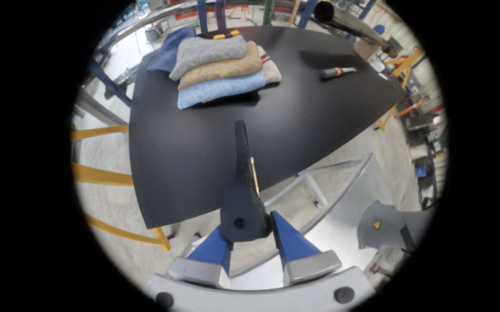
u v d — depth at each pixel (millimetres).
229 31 367
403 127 1760
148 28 1179
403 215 146
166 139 216
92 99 367
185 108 242
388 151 1370
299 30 459
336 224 256
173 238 718
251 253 789
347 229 253
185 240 737
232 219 55
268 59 290
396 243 119
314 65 357
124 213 656
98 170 281
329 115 294
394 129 1601
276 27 429
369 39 338
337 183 1079
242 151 107
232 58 236
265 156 236
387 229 166
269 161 235
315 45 421
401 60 620
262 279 190
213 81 236
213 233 62
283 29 431
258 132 249
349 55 475
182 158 211
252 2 509
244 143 112
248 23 1852
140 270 460
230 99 264
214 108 252
